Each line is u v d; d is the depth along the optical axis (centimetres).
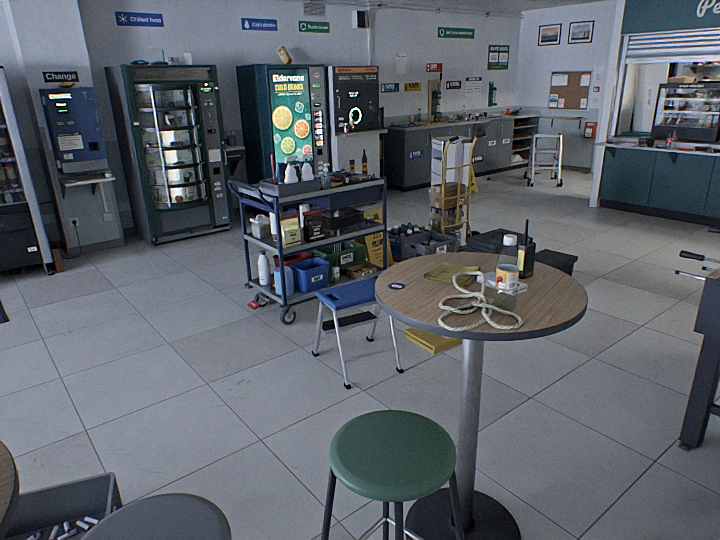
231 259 514.4
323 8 680.8
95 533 113.6
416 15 781.7
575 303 150.7
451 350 335.6
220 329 371.3
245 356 334.5
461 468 188.6
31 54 470.5
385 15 746.5
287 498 220.9
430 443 138.7
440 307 148.6
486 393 289.8
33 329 378.3
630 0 583.0
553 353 329.1
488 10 874.7
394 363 322.1
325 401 286.2
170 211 550.4
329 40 700.3
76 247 535.7
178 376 313.8
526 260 166.4
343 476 129.2
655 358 320.6
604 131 642.4
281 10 646.8
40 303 422.6
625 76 623.2
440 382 301.2
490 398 285.3
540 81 931.7
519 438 253.6
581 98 879.2
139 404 287.5
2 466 92.0
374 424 146.7
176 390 299.7
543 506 213.6
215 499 221.3
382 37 753.4
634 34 589.9
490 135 872.4
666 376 301.6
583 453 242.7
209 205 576.0
